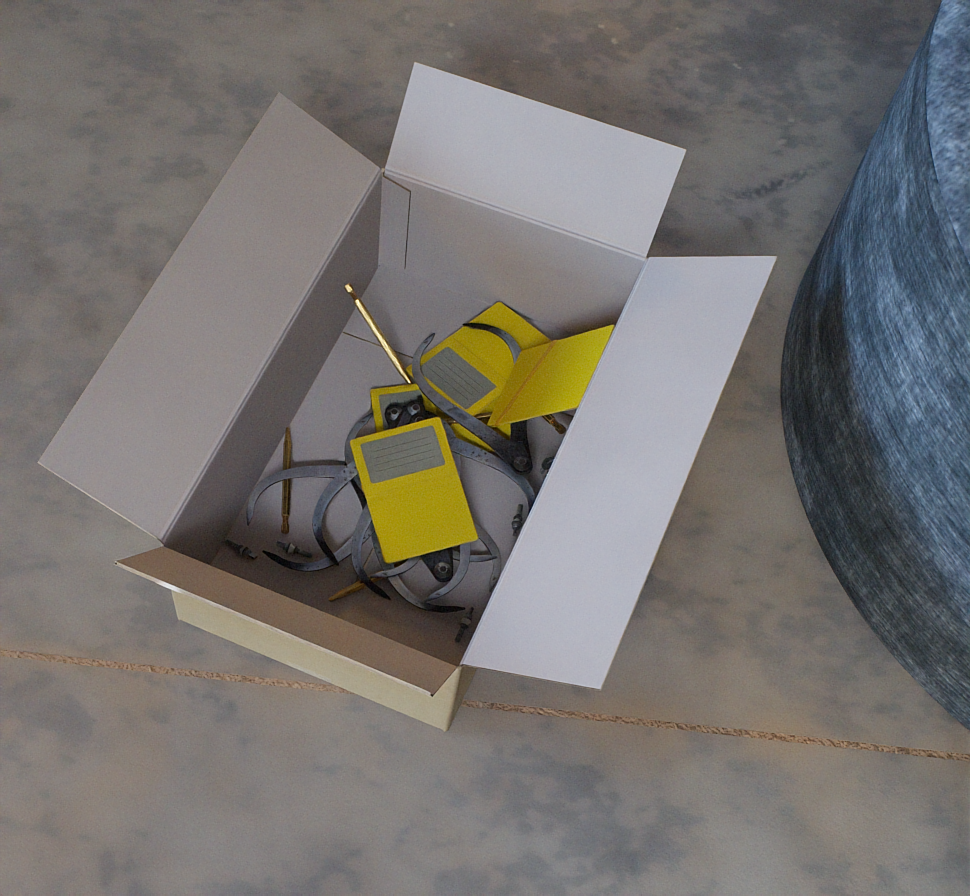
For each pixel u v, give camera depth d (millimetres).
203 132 1653
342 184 1389
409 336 1510
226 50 1713
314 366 1465
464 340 1491
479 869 1255
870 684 1333
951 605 1219
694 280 1314
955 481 1145
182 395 1263
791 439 1422
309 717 1321
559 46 1712
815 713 1320
